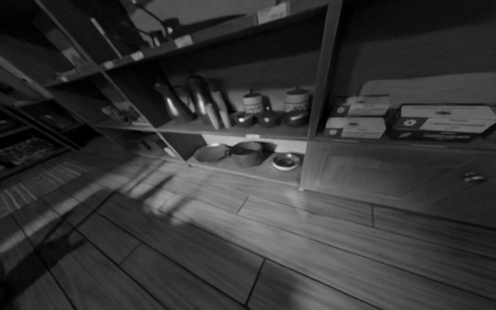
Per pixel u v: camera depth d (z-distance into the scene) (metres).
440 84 0.468
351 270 0.519
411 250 0.533
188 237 0.727
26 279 0.706
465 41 0.386
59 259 0.758
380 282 0.483
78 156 1.830
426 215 0.615
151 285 0.593
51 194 1.255
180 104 0.792
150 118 0.847
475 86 0.443
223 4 0.507
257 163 0.925
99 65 0.612
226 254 0.634
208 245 0.678
